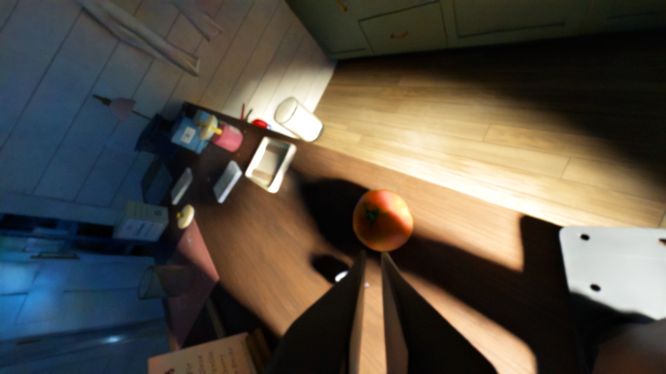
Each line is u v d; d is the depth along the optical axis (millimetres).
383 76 1674
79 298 1657
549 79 1018
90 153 1154
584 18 859
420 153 1278
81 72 1044
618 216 758
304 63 1860
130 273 2092
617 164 800
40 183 1069
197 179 775
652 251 155
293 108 1615
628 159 788
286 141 513
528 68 1087
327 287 317
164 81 1266
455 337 61
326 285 319
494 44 1204
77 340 1432
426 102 1370
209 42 1335
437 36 1250
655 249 154
